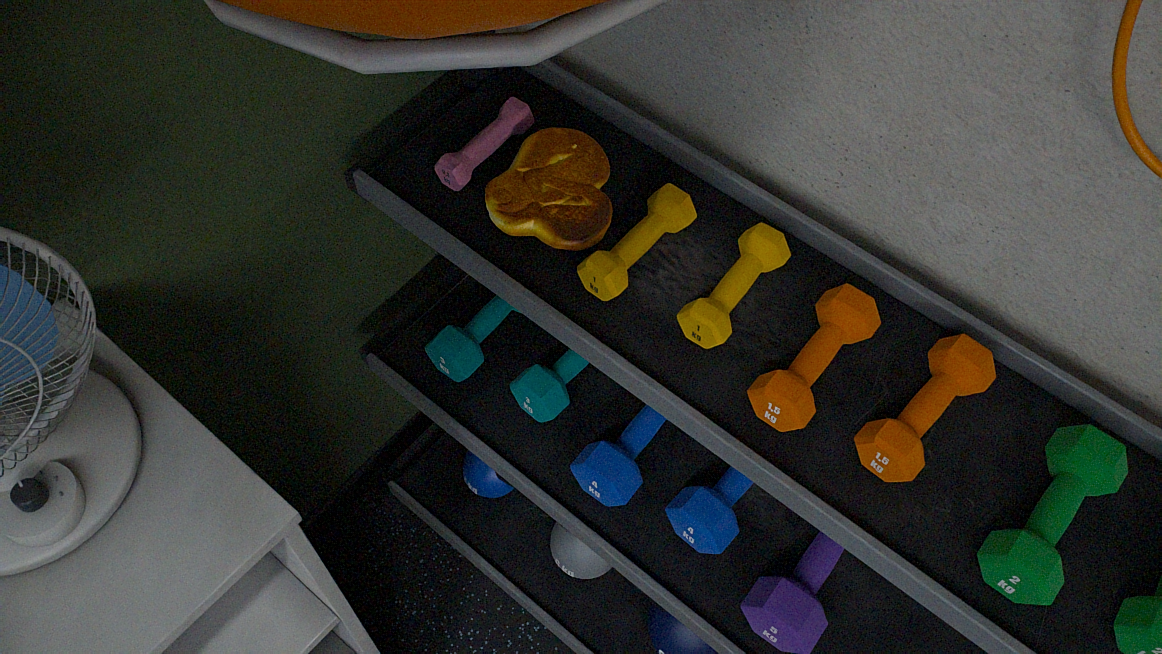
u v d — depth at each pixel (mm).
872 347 1037
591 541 1263
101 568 861
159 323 1176
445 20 444
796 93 1075
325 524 1802
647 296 1070
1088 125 866
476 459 1648
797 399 938
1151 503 945
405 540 1813
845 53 993
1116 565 911
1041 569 844
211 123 1064
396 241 1483
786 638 1151
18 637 829
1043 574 842
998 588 888
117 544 873
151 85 975
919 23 912
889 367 1024
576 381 1400
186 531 881
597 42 1246
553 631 1592
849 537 917
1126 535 927
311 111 1177
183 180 1078
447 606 1748
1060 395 1005
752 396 965
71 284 699
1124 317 979
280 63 1094
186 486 904
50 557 854
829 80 1031
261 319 1329
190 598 848
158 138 1019
